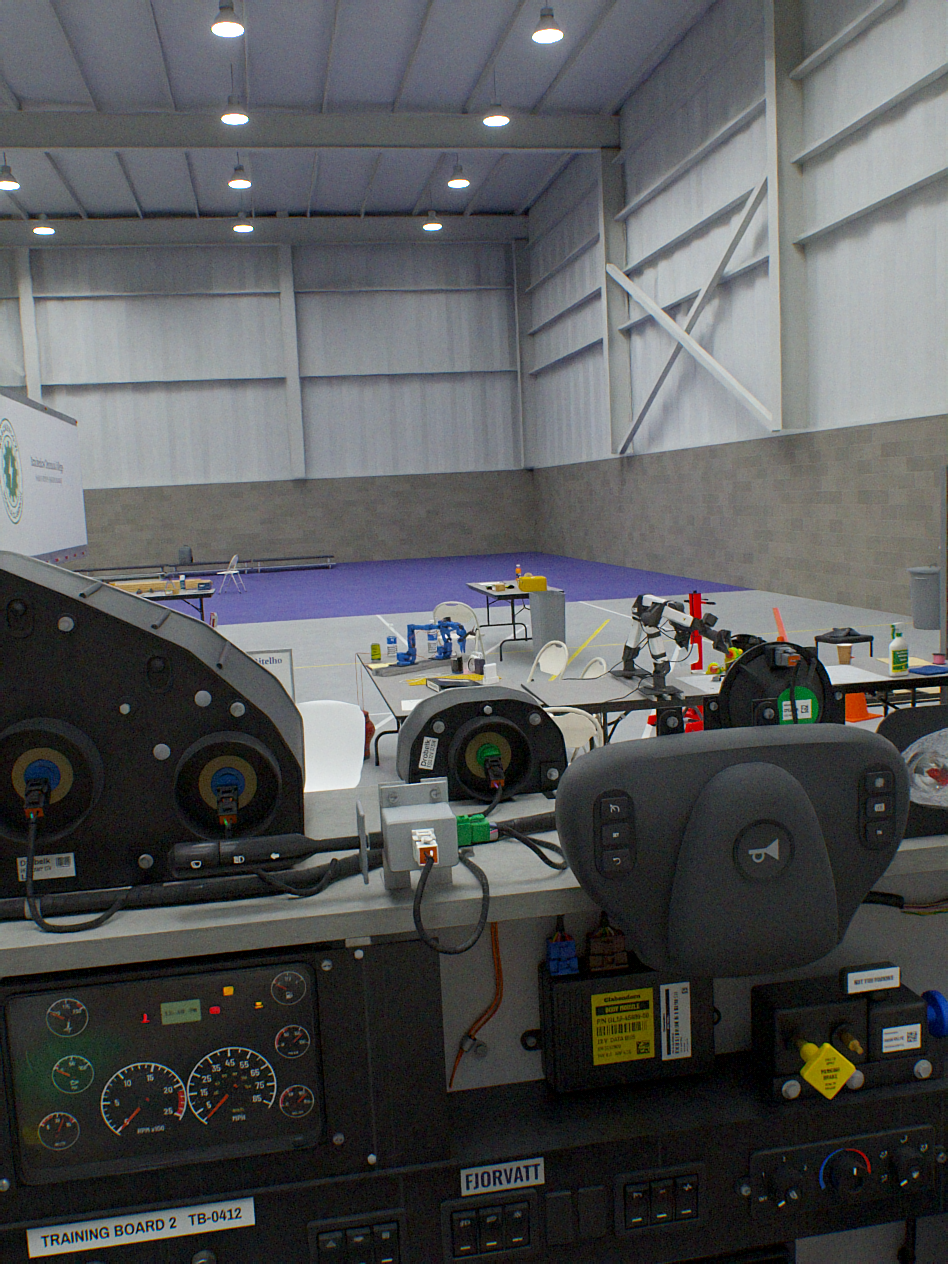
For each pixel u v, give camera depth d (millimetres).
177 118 22951
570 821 932
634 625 6322
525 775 1286
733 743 948
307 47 20391
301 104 23318
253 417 32701
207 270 32054
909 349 14274
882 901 1173
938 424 13554
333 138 23532
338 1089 985
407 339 33224
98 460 32067
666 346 22675
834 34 15482
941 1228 1249
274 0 18402
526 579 12182
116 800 1048
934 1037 1186
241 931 950
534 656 11976
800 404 17026
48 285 31323
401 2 18717
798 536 17356
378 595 21442
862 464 15349
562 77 21990
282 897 1008
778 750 951
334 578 26766
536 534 34281
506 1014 1129
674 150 21501
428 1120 1003
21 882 1041
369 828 1207
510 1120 1070
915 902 1197
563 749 1318
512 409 34011
